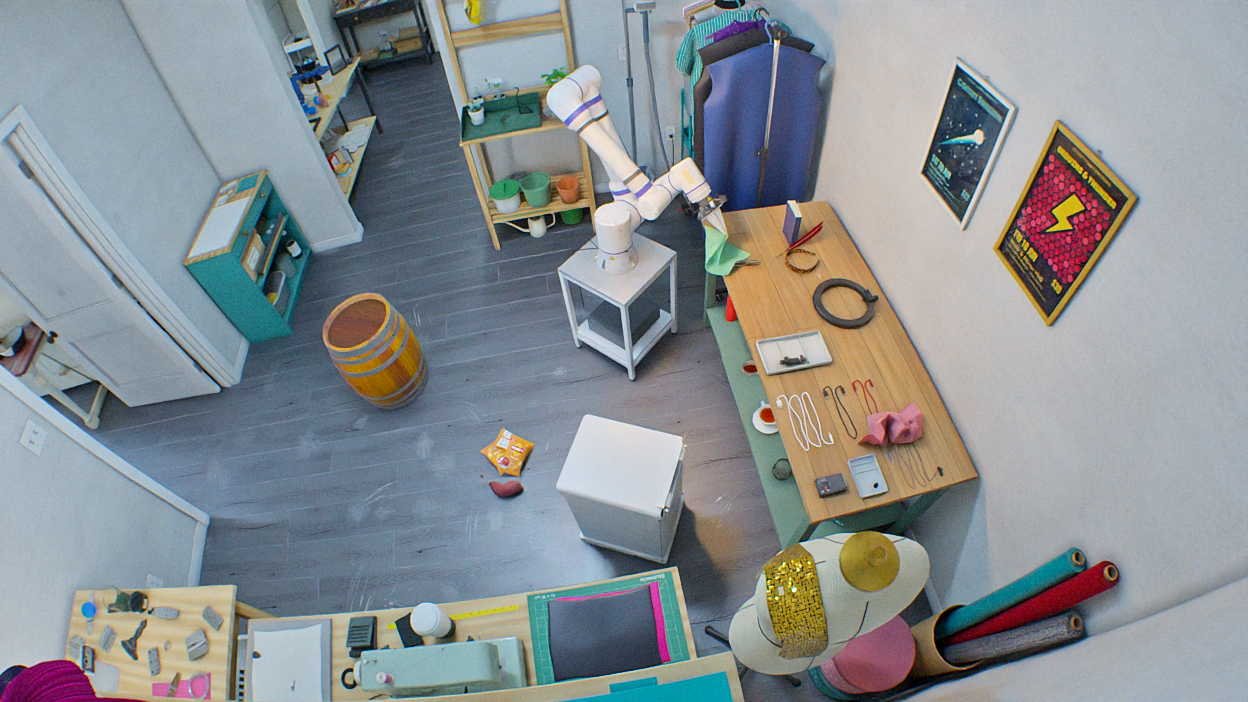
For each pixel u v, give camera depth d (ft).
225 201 9.496
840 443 6.031
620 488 6.247
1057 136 3.705
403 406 9.516
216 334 9.480
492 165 11.526
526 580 7.710
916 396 6.325
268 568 7.780
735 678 2.292
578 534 8.100
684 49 7.815
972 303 5.461
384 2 15.782
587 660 4.859
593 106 7.029
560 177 11.883
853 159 7.440
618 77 10.412
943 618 5.975
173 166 8.289
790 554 3.348
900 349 6.734
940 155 5.409
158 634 4.692
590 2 9.025
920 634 5.956
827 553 3.084
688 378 9.621
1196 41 2.192
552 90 6.605
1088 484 4.040
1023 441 4.924
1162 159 2.770
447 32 8.735
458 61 9.435
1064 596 4.076
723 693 1.973
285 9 15.713
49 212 5.600
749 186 8.623
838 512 5.570
